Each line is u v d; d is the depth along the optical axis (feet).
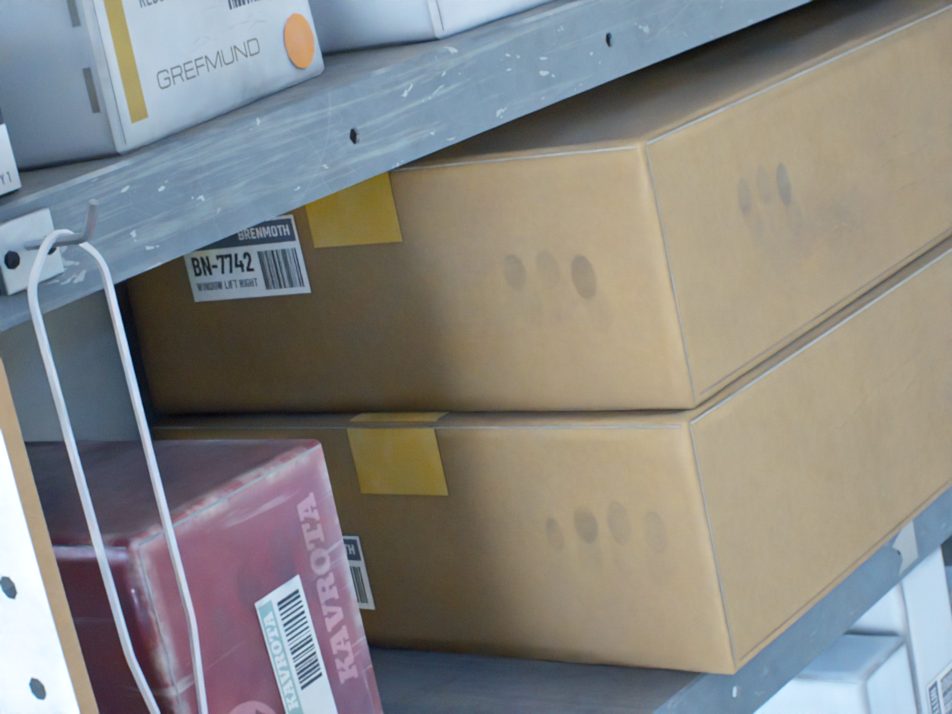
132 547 2.108
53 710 1.661
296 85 2.410
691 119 2.807
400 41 2.592
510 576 2.998
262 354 3.199
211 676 2.182
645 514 2.826
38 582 1.621
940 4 3.425
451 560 3.055
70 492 2.329
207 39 2.263
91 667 2.199
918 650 3.410
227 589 2.205
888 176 3.218
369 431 3.073
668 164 2.748
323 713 2.309
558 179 2.795
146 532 2.126
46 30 2.123
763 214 2.927
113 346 3.398
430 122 2.443
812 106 3.044
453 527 3.034
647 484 2.810
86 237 1.916
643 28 2.778
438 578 3.081
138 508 2.211
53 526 2.213
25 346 3.259
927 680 3.434
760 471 2.878
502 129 3.052
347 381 3.115
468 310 2.946
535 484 2.923
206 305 3.238
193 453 2.379
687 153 2.784
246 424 3.226
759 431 2.879
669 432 2.766
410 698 2.987
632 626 2.895
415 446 3.030
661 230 2.735
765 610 2.880
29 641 1.651
